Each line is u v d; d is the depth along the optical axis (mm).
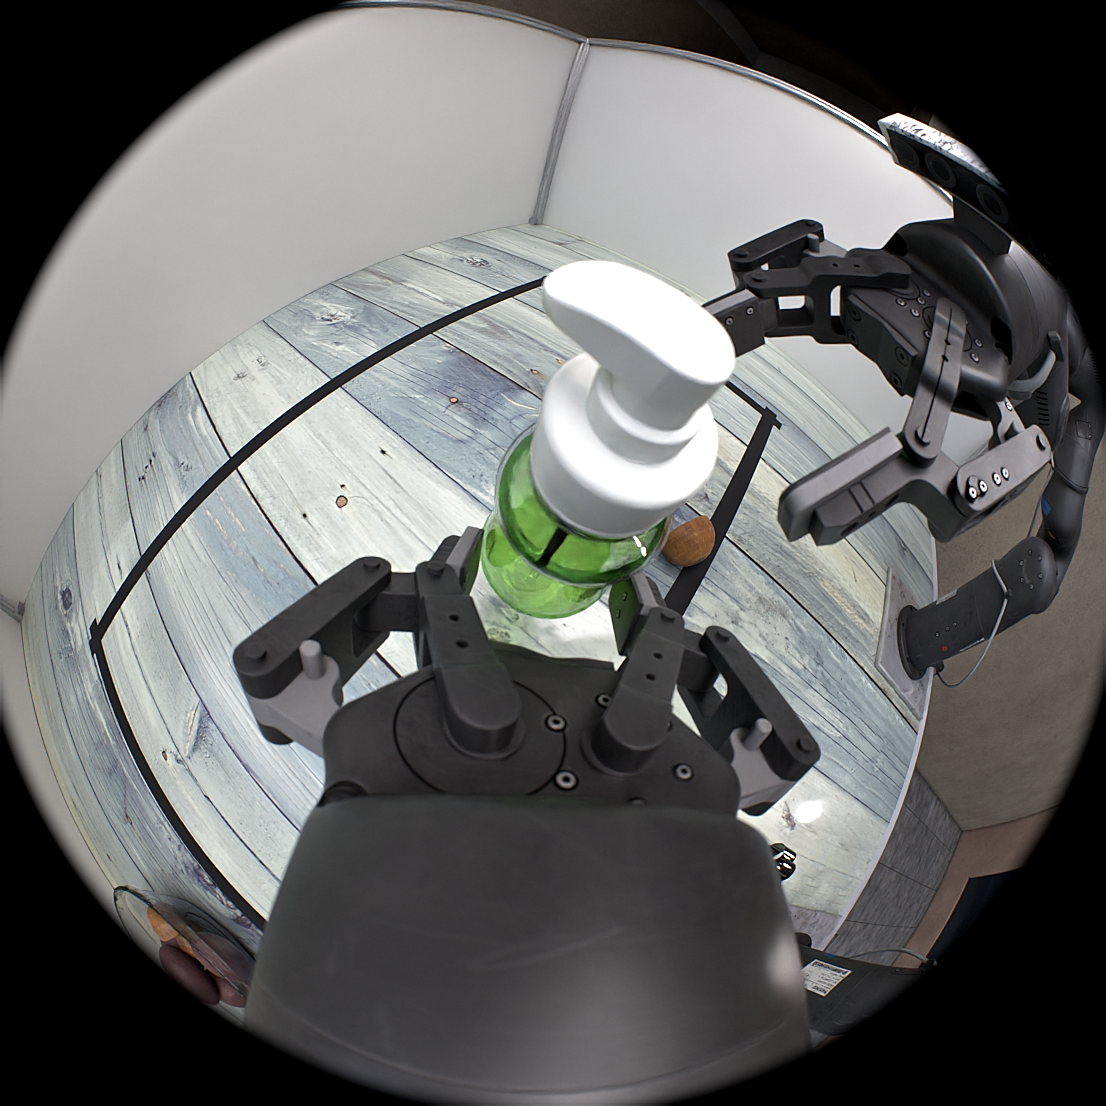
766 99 208
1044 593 113
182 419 335
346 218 424
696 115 340
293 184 279
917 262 55
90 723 128
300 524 314
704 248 626
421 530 337
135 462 289
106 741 134
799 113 194
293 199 305
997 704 563
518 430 409
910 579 457
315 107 159
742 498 431
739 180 436
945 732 885
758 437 497
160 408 334
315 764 227
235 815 177
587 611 332
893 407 559
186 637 235
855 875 213
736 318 98
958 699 777
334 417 376
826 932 160
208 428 338
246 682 55
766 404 549
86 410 190
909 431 57
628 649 126
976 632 235
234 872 142
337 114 202
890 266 58
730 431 487
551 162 607
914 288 58
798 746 67
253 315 425
